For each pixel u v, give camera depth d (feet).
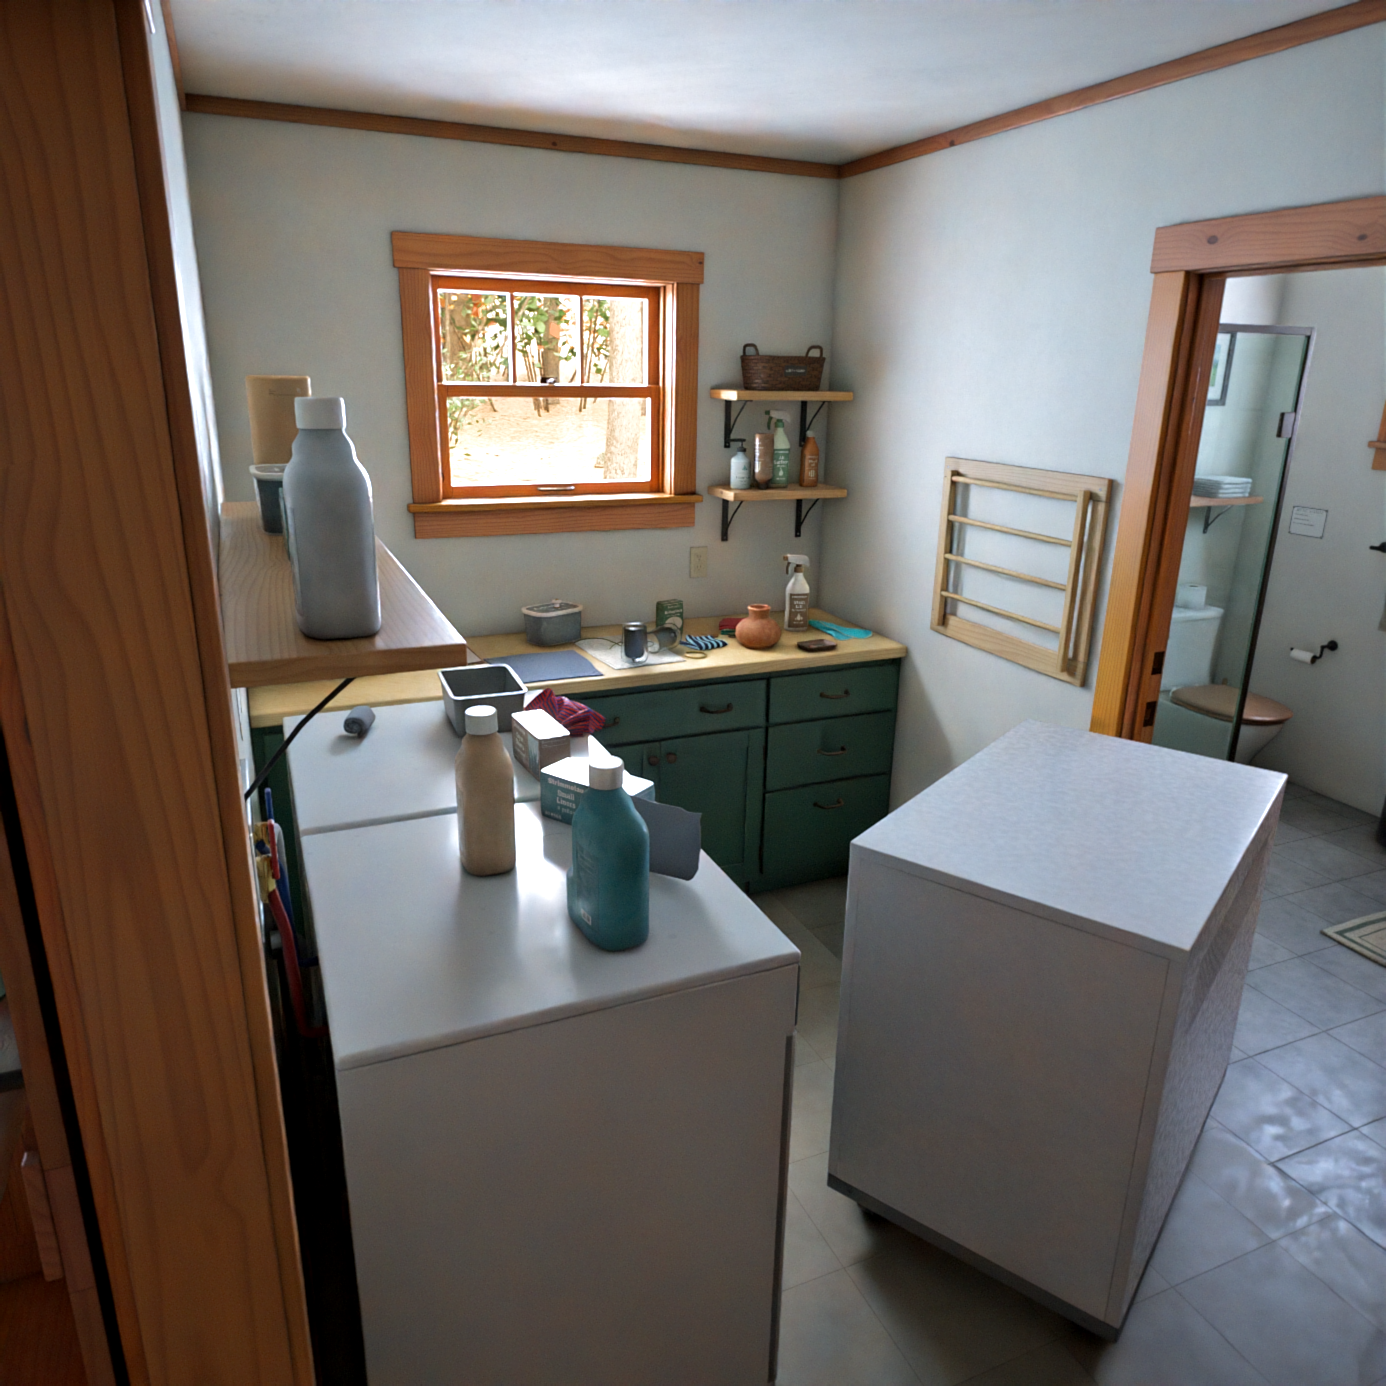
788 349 12.152
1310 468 14.956
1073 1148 6.062
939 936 6.297
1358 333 14.123
